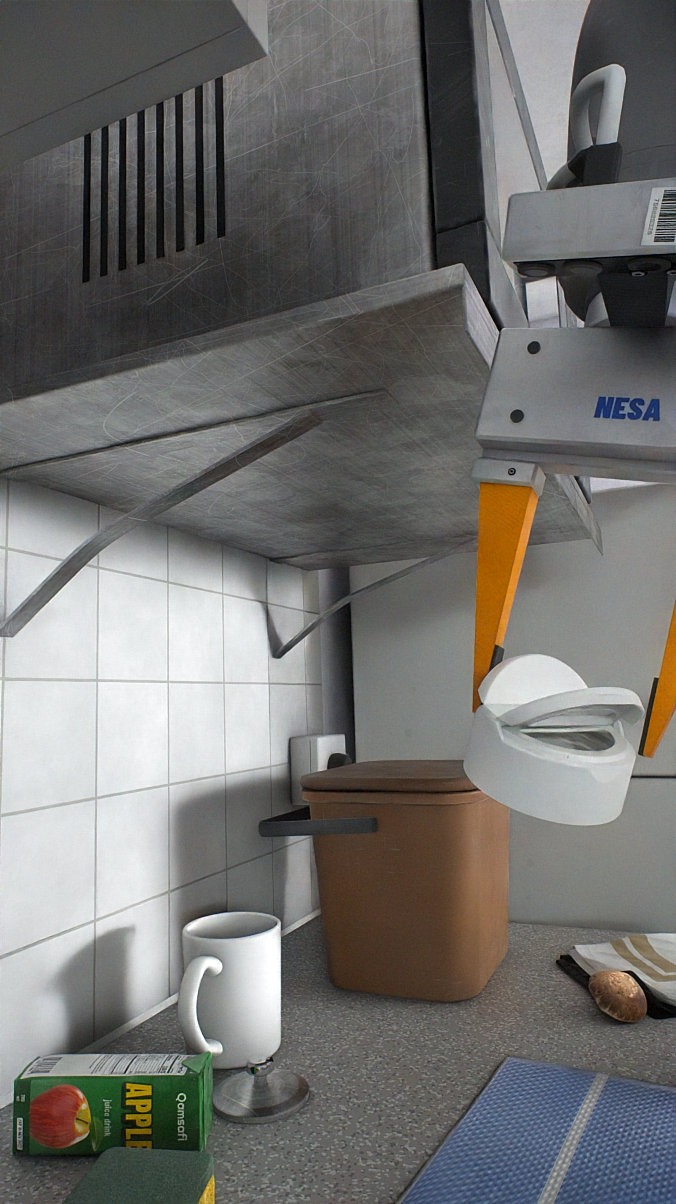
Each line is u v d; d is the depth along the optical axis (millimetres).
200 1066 478
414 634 1075
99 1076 473
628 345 330
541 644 1001
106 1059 493
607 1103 501
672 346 321
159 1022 665
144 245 510
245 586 899
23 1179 447
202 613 813
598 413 329
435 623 1064
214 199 489
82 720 638
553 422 338
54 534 627
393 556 973
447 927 687
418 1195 418
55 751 608
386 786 708
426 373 431
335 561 993
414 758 1055
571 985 716
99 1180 392
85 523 662
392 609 1093
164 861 719
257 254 470
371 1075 557
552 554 1008
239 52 334
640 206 269
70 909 608
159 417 482
